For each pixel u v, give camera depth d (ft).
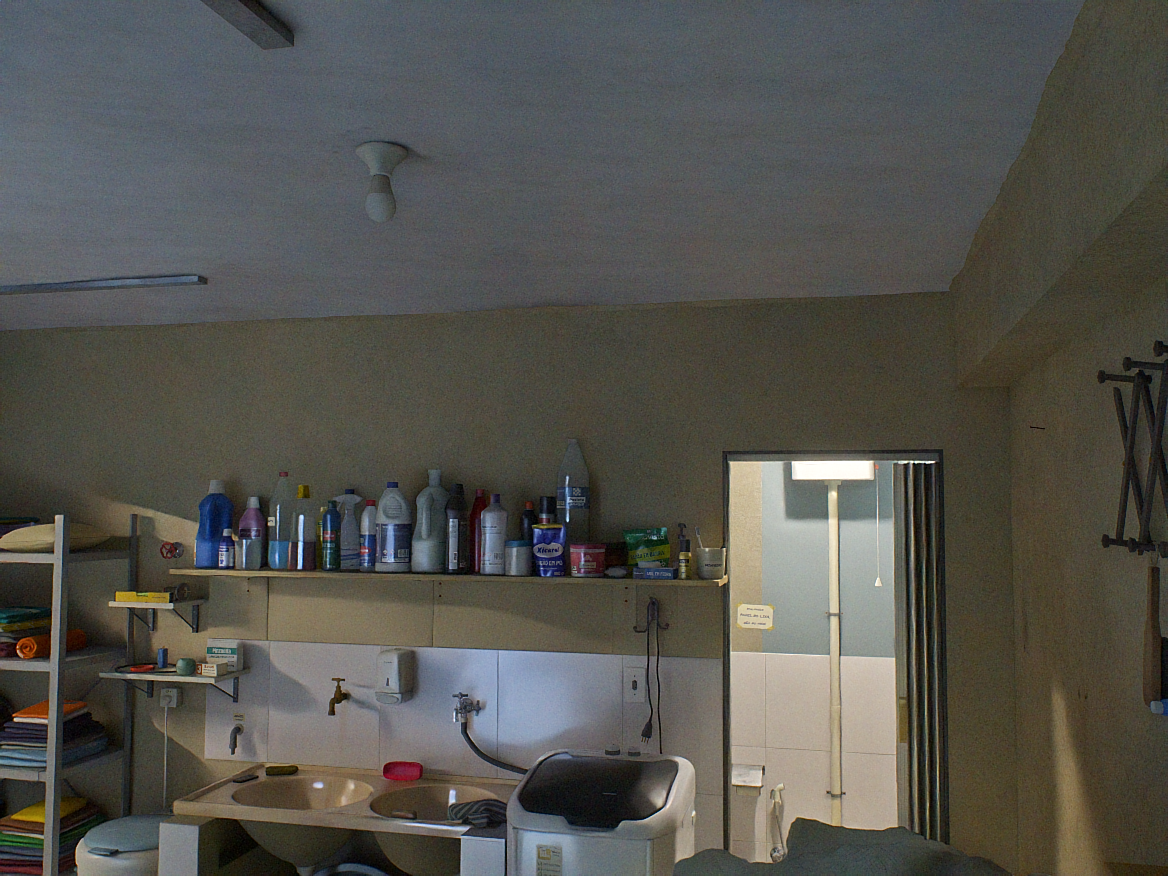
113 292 11.397
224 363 13.235
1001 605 10.875
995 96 5.822
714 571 10.979
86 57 5.347
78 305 12.187
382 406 12.686
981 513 10.978
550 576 11.279
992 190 7.566
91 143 6.683
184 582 13.188
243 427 13.116
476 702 12.139
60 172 7.253
